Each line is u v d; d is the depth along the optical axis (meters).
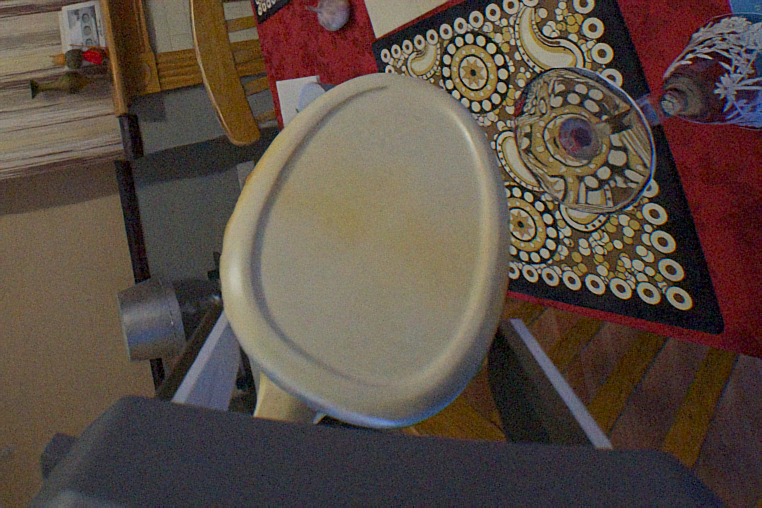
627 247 0.331
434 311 0.104
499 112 0.449
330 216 0.124
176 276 1.798
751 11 0.248
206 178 1.944
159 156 1.918
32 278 1.658
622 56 0.329
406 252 0.114
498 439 0.431
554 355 0.490
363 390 0.096
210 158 1.973
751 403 0.673
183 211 1.880
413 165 0.128
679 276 0.294
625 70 0.328
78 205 1.779
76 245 1.735
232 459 0.064
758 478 0.654
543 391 0.081
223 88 1.071
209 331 0.121
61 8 1.600
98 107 1.541
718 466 0.715
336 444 0.065
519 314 0.565
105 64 1.587
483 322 0.100
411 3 0.558
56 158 1.459
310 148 0.137
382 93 0.144
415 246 0.115
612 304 0.343
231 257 0.122
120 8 1.615
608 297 0.347
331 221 0.123
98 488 0.060
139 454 0.066
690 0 0.283
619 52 0.331
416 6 0.550
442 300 0.105
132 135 1.528
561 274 0.389
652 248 0.313
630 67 0.324
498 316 0.102
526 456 0.056
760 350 0.248
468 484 0.054
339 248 0.118
